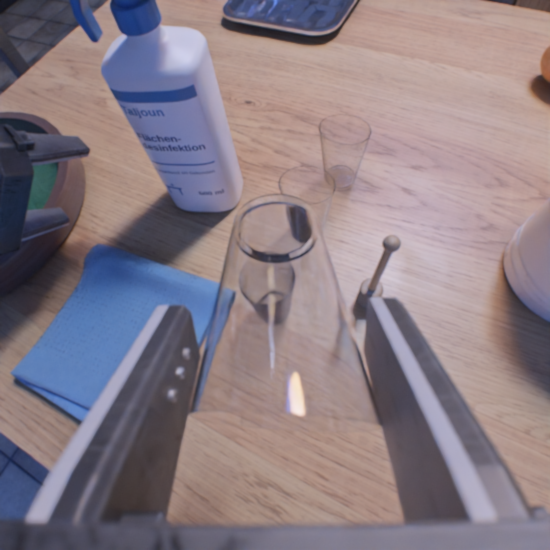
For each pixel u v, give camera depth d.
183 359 0.086
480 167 0.385
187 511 0.269
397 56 0.485
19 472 0.976
